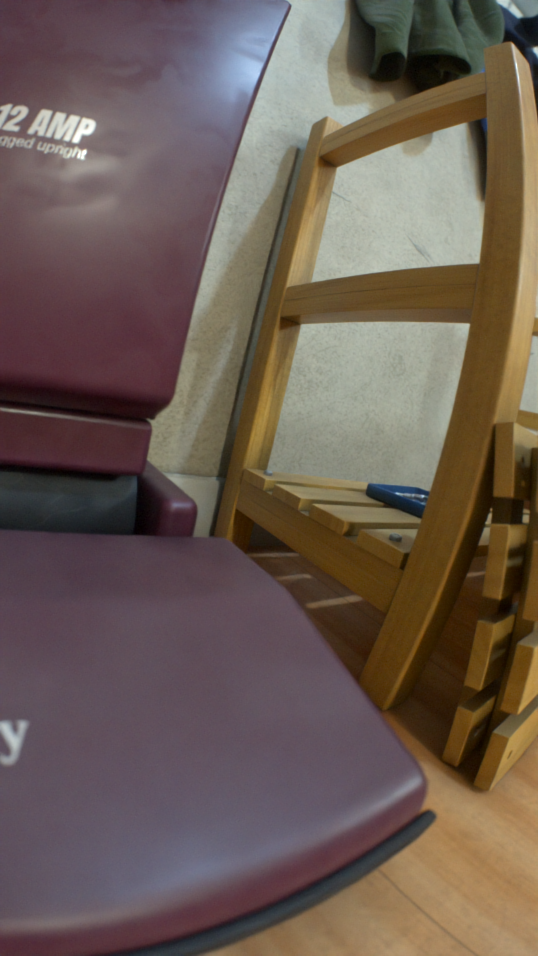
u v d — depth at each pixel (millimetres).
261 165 373
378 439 594
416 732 219
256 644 151
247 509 409
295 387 490
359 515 320
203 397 433
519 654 168
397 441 619
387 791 102
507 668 198
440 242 549
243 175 368
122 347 176
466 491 210
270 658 146
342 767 108
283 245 389
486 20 289
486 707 193
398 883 107
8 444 183
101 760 87
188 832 76
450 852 122
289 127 368
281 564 474
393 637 241
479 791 164
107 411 202
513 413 207
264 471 406
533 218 175
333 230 447
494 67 151
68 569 158
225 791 91
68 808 70
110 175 145
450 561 215
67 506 219
